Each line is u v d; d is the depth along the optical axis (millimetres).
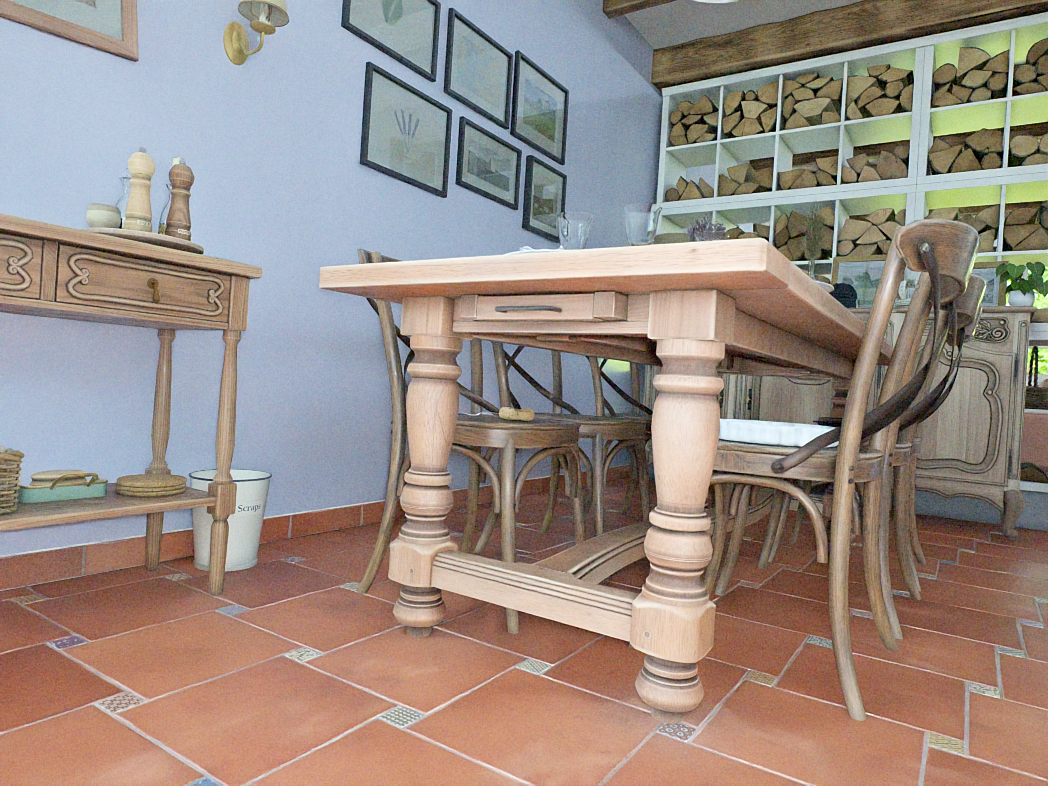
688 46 4319
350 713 1113
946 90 3658
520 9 3190
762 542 2668
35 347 1617
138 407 1824
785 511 2331
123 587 1663
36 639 1328
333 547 2174
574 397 3816
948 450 3197
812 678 1372
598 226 3948
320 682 1218
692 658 1104
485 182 3024
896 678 1399
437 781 940
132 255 1434
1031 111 3588
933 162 3662
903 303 3431
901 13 3668
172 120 1860
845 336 1720
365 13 2399
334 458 2396
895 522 2009
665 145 4495
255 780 918
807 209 4147
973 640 1669
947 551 2713
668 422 1132
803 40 3935
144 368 1832
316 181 2270
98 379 1737
